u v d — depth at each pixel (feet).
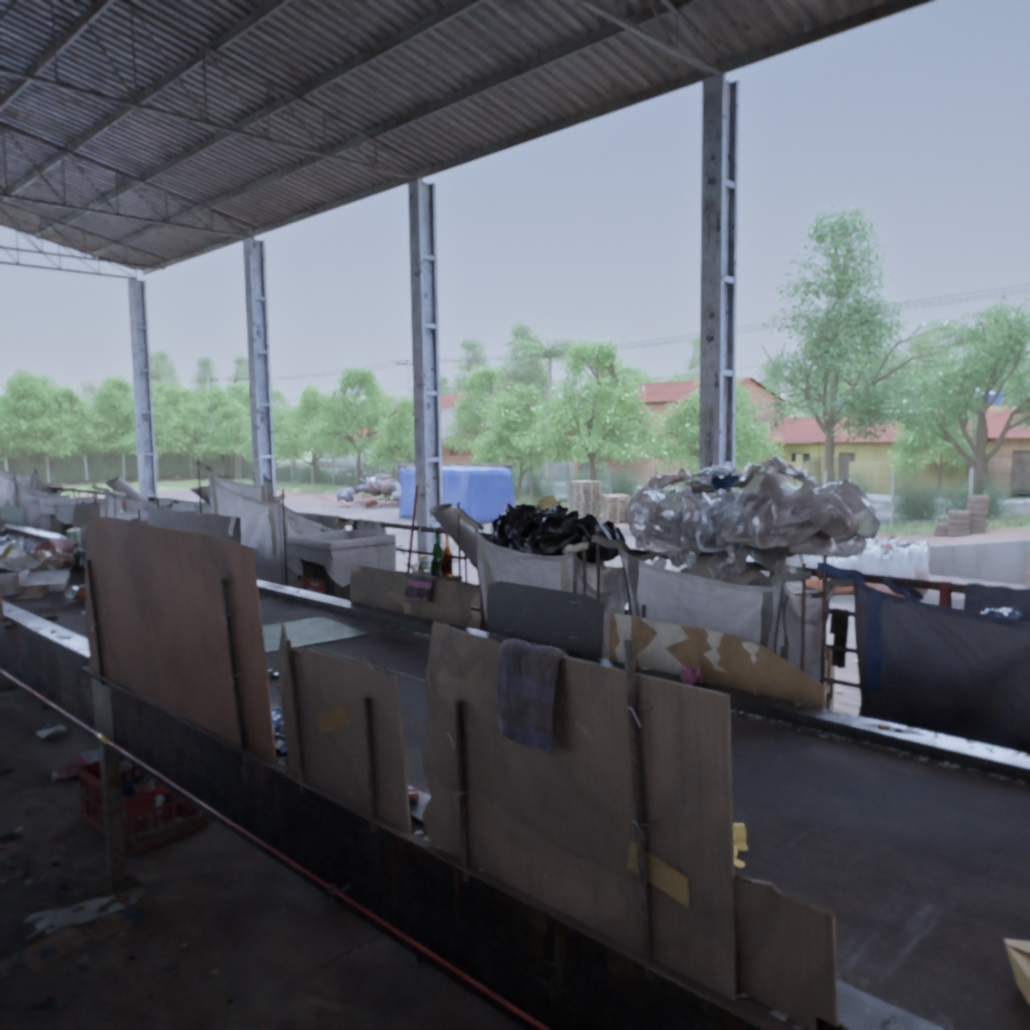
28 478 38.188
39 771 13.873
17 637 12.102
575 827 4.467
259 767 7.236
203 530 16.929
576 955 4.753
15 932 9.350
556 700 4.433
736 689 8.442
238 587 6.801
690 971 4.056
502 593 10.962
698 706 3.798
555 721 4.462
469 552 17.737
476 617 32.201
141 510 27.418
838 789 6.338
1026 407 103.372
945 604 11.504
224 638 7.123
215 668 7.332
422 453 56.973
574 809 4.454
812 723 7.616
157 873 10.578
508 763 4.773
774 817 5.893
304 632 11.573
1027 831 5.643
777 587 11.155
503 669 4.584
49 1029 7.806
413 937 5.847
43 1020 7.928
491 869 5.024
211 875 10.513
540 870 4.710
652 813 4.081
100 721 9.896
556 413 137.979
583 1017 4.754
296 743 6.382
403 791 5.557
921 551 64.396
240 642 6.925
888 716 10.310
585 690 4.275
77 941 9.161
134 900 9.951
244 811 7.505
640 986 4.441
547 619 10.420
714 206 40.148
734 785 6.433
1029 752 9.237
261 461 72.737
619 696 4.121
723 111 39.451
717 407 40.899
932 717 9.901
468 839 5.141
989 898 4.846
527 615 10.656
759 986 3.863
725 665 8.649
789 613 11.374
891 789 6.326
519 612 10.753
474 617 32.282
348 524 21.171
